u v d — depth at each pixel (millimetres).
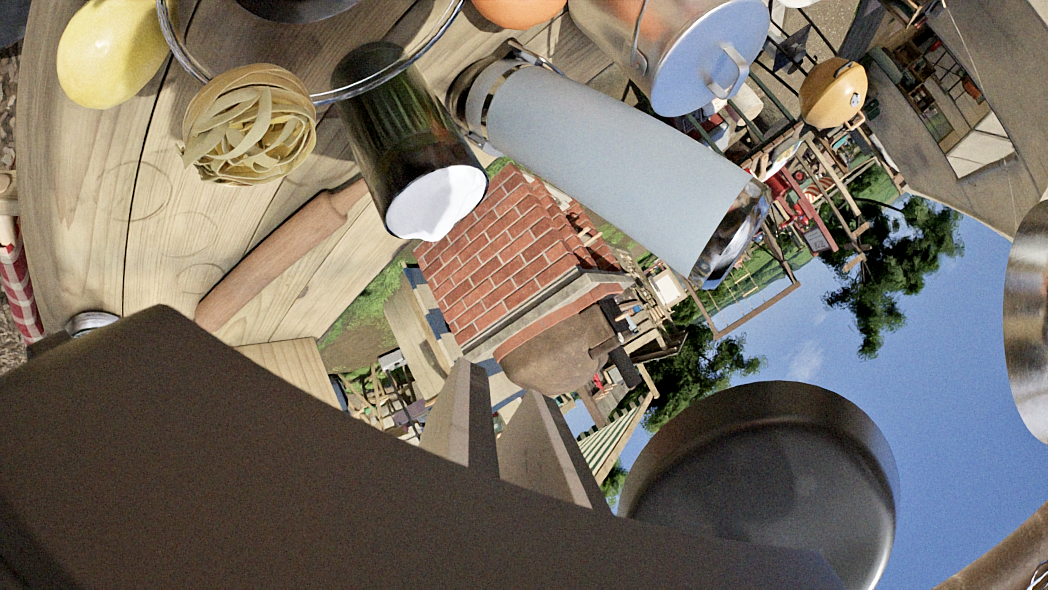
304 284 445
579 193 244
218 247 295
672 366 21712
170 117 162
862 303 14595
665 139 201
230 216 274
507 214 1978
